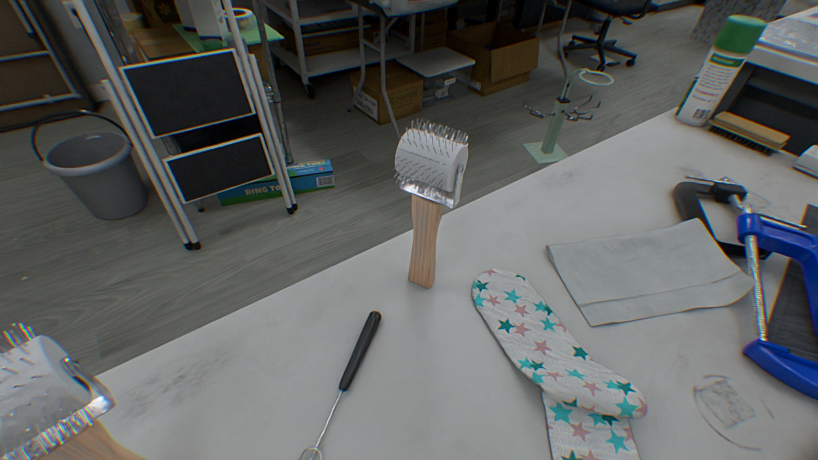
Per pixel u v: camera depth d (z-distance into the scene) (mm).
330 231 1638
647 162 728
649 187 672
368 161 2017
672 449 371
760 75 841
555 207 621
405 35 2899
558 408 385
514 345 433
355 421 375
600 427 374
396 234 1644
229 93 1356
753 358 435
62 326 1267
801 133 853
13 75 1972
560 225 591
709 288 514
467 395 398
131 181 1583
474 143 2194
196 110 1319
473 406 390
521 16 3098
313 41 2499
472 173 1986
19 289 1359
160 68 1220
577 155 734
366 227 1666
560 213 611
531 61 2685
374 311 447
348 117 2335
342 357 421
